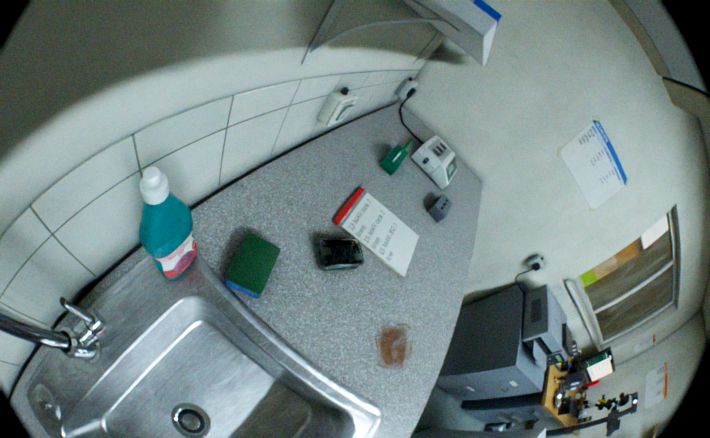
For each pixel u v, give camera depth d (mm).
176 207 221
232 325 343
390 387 387
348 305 448
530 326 984
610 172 671
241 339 374
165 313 283
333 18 298
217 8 154
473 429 1253
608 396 771
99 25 65
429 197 788
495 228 1244
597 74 500
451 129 1099
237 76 268
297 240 471
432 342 487
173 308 296
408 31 540
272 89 349
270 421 381
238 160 438
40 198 93
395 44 562
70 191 135
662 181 415
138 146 202
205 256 365
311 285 435
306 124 569
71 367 131
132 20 91
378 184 687
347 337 411
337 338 401
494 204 1177
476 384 1123
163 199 189
